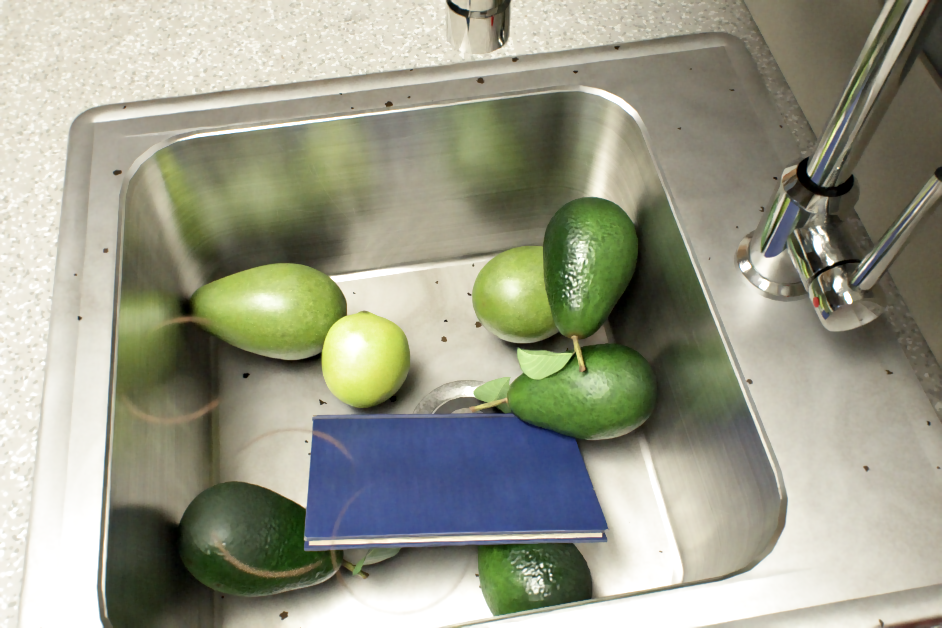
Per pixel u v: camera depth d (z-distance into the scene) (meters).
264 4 0.671
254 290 0.642
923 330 0.505
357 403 0.641
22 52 0.641
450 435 0.623
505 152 0.659
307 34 0.653
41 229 0.553
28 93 0.618
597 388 0.590
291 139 0.613
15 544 0.443
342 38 0.650
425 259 0.743
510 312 0.641
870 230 0.543
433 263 0.745
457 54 0.641
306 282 0.650
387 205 0.683
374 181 0.660
